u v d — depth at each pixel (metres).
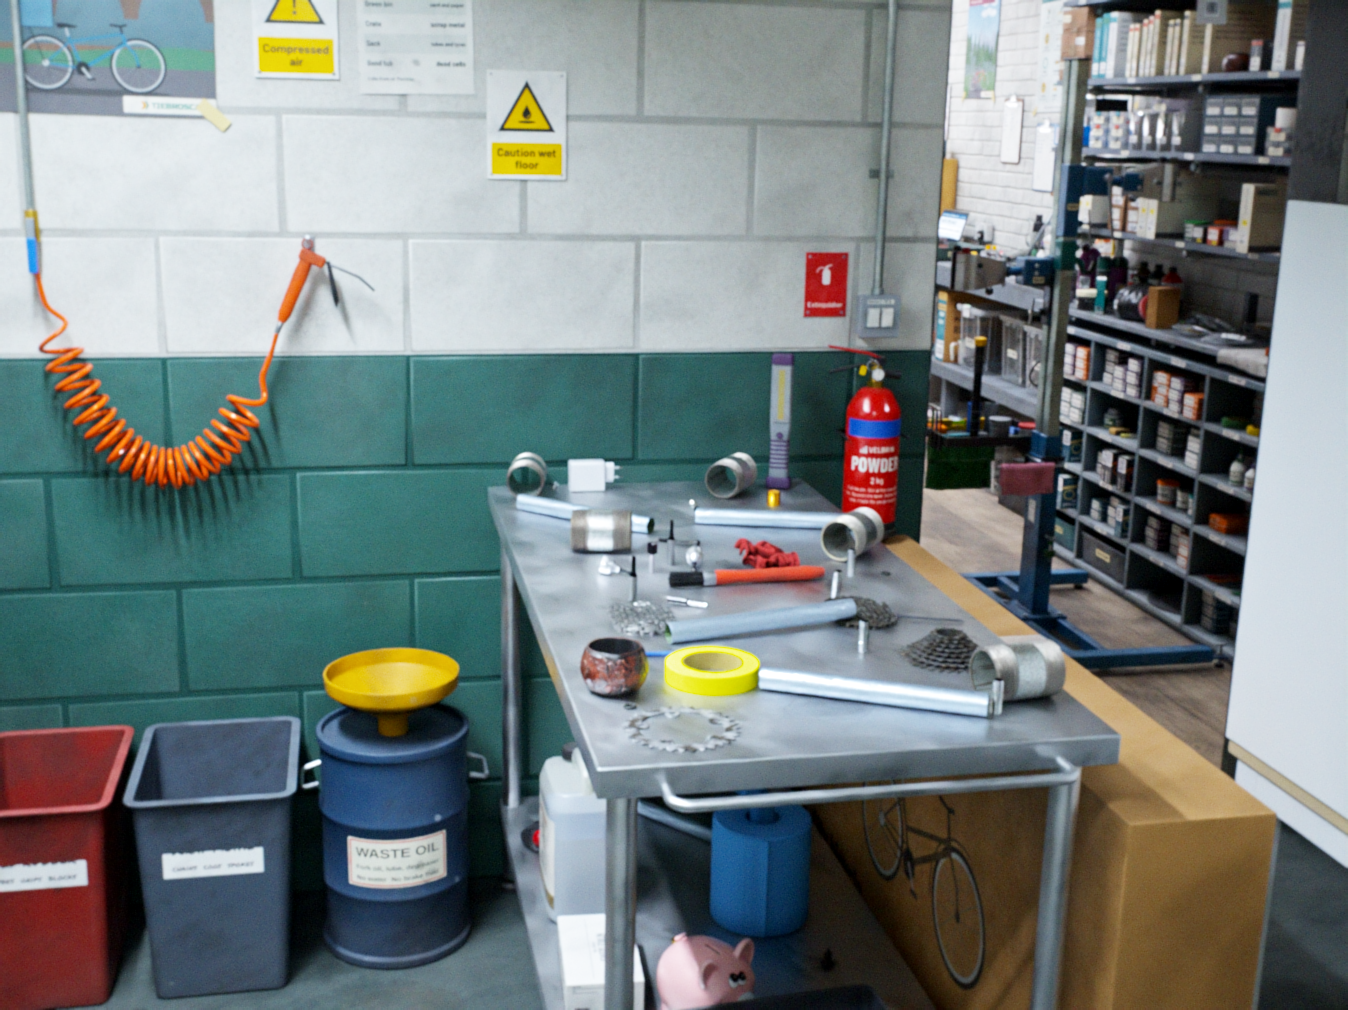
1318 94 3.359
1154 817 1.940
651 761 1.777
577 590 2.414
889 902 2.807
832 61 3.020
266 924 2.812
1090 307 5.618
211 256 2.867
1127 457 5.293
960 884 2.470
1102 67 5.422
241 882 2.778
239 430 2.955
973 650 2.129
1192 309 5.527
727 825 2.695
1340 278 1.875
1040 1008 2.018
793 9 2.979
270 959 2.834
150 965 2.928
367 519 3.048
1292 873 3.395
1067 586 5.486
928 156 3.105
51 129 2.759
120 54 2.749
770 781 1.804
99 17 2.727
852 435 3.125
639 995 2.438
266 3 2.779
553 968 2.585
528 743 3.236
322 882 3.215
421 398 3.012
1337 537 1.897
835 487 3.238
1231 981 2.011
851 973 2.590
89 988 2.777
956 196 8.556
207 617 3.031
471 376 3.021
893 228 3.126
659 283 3.054
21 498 2.903
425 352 2.994
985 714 1.924
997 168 8.009
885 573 2.543
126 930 3.031
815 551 2.664
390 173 2.898
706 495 3.044
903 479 3.266
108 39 2.739
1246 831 1.959
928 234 3.145
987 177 8.137
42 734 2.989
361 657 3.029
